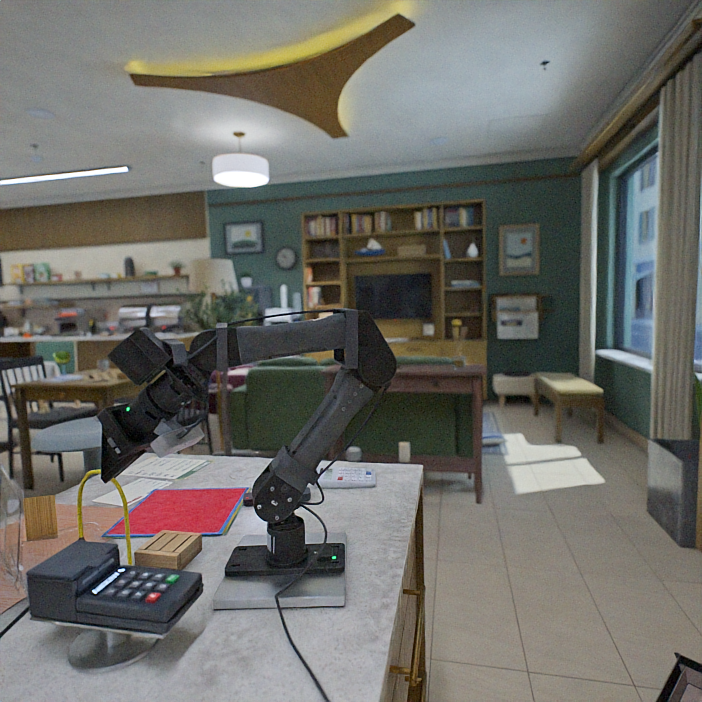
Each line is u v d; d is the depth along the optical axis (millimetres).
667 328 2830
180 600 562
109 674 548
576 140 5006
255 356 685
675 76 2726
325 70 3196
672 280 2729
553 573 2024
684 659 1470
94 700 511
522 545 2265
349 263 5899
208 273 3437
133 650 577
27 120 4085
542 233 5410
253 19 2763
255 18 2754
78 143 4665
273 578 705
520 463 3422
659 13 2821
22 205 6877
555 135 4837
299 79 3310
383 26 2714
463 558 2165
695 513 2169
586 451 3653
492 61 3323
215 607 659
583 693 1401
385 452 3181
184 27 2821
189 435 692
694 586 1904
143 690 523
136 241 6515
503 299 5497
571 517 2544
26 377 4121
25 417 3148
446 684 1449
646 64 3387
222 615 648
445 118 4312
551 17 2829
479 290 5606
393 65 3337
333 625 621
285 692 514
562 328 5462
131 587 577
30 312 7037
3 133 4357
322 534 838
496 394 5695
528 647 1594
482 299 5580
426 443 3108
